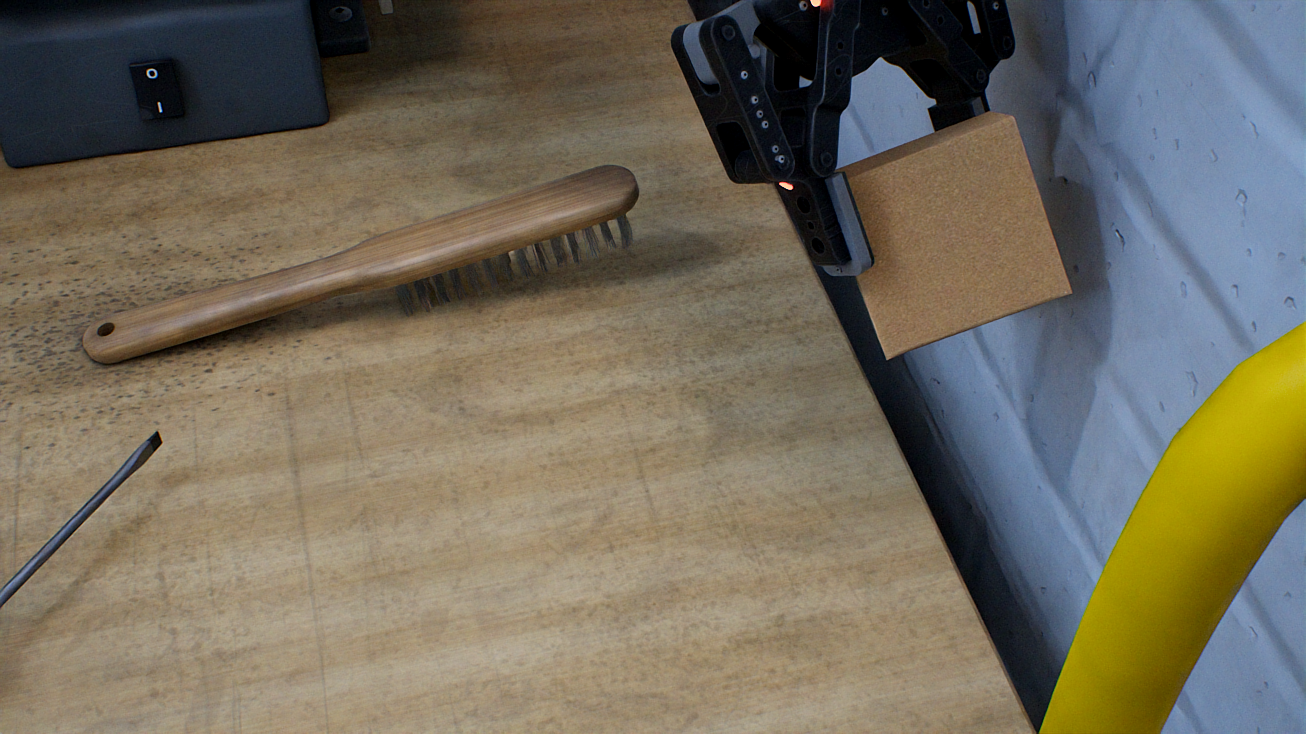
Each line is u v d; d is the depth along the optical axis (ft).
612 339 2.315
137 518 2.058
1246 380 0.543
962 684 1.911
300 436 2.166
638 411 2.215
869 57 1.710
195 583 1.987
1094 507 1.970
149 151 2.599
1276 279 1.489
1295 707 1.590
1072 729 0.665
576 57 2.819
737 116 1.619
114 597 1.969
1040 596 2.192
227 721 1.849
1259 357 0.549
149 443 2.057
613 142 2.647
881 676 1.916
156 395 2.213
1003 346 2.165
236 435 2.164
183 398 2.210
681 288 2.397
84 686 1.878
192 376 2.241
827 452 2.170
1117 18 1.698
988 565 2.370
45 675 1.887
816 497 2.112
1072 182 1.872
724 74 1.596
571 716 1.865
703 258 2.446
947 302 1.773
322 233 2.465
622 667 1.915
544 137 2.652
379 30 2.864
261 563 2.012
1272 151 1.459
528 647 1.932
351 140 2.633
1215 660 1.735
